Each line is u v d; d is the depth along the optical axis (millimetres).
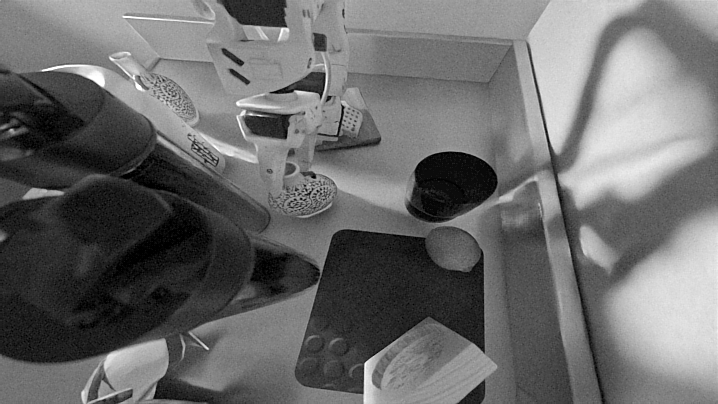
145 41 456
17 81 107
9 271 70
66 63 528
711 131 146
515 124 326
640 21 201
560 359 196
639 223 178
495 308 277
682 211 154
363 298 277
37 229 70
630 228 183
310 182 255
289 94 181
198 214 89
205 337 259
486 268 297
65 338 71
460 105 421
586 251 218
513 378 248
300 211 276
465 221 324
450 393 145
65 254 68
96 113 110
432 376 148
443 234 261
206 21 384
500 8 350
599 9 247
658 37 185
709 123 147
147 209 73
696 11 163
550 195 255
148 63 446
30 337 71
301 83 239
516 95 336
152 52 479
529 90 326
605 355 187
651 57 188
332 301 275
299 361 249
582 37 264
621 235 189
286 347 256
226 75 167
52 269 68
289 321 267
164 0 381
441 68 426
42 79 119
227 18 145
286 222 319
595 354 195
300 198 256
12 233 75
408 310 272
